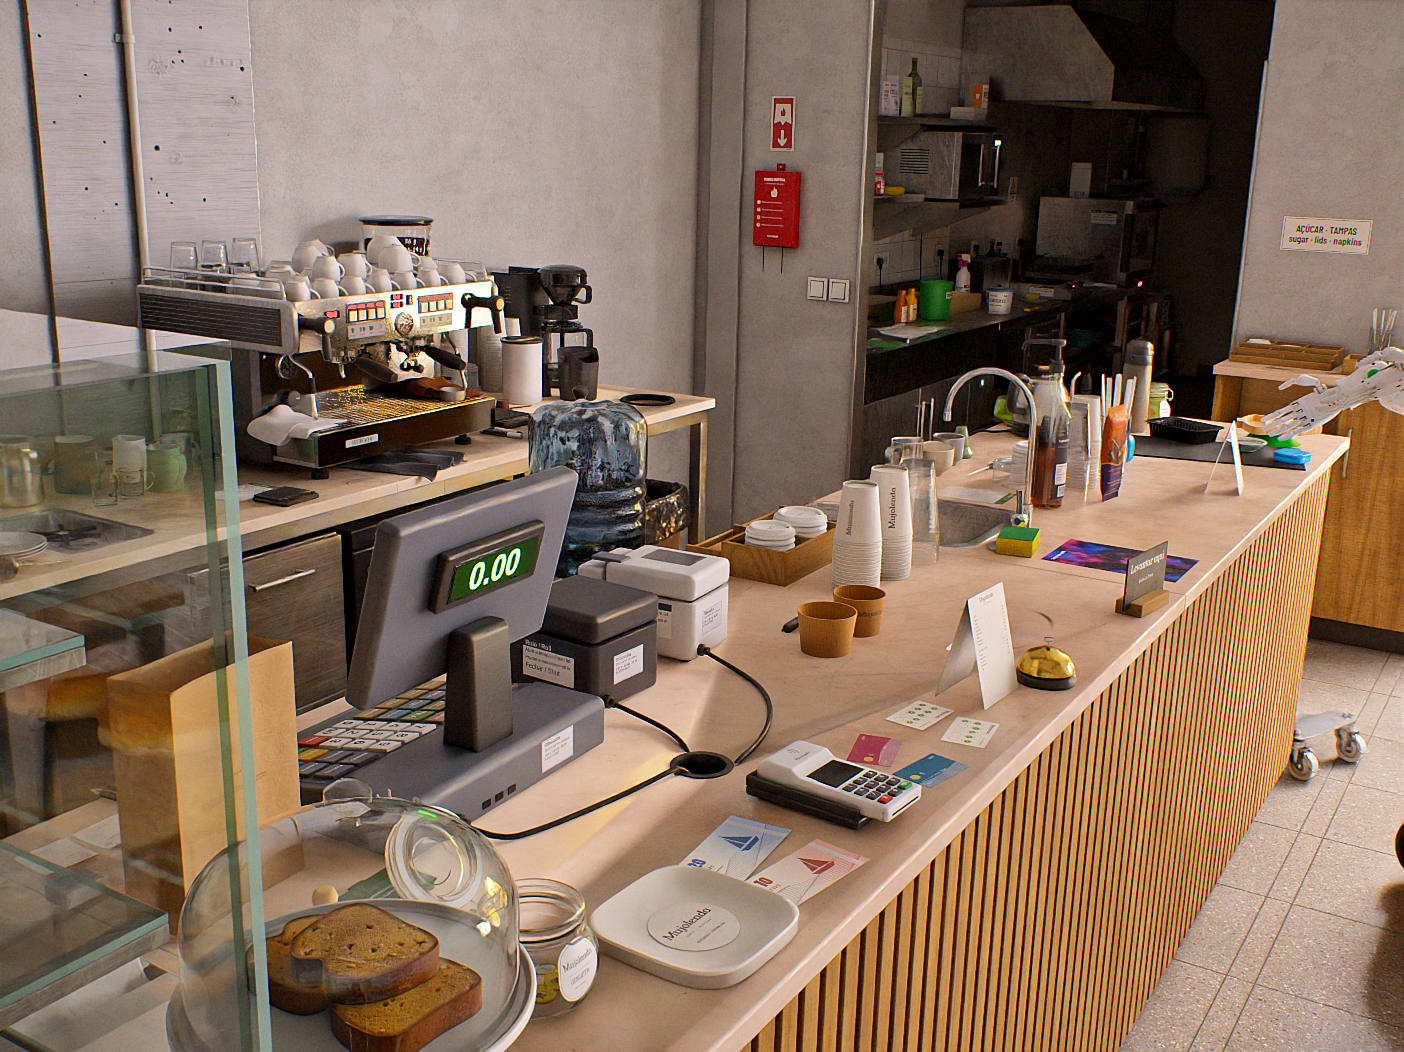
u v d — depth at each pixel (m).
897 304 6.451
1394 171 5.113
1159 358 10.786
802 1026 1.432
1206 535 2.794
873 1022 1.608
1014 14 7.377
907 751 1.777
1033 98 7.416
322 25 3.941
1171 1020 2.951
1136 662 2.356
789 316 5.549
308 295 3.217
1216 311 10.921
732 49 5.416
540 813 1.592
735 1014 1.239
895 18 6.853
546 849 1.513
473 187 4.555
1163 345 10.751
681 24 5.375
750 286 5.611
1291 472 3.353
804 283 5.486
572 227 5.014
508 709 1.621
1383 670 4.962
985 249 8.268
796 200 5.398
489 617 1.606
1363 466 4.992
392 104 4.206
